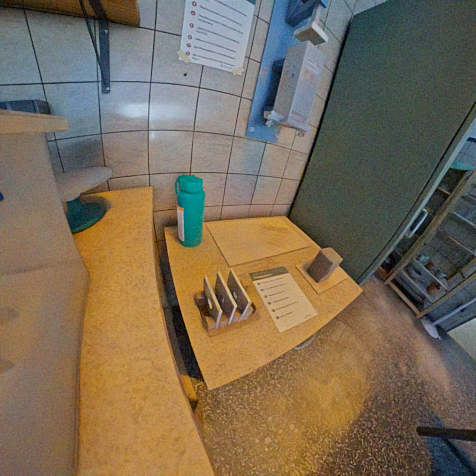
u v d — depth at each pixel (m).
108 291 0.178
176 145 0.449
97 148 0.329
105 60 0.189
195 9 0.179
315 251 0.669
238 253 0.560
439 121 0.199
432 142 0.234
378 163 0.413
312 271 0.519
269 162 0.646
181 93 0.341
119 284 0.191
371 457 0.341
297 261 0.591
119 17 0.135
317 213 0.730
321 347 0.946
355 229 0.561
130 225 0.300
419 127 0.250
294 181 0.782
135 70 0.241
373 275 1.745
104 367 0.107
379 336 1.018
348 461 0.347
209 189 0.616
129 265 0.222
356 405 0.588
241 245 0.598
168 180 0.517
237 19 0.222
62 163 0.290
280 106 0.378
